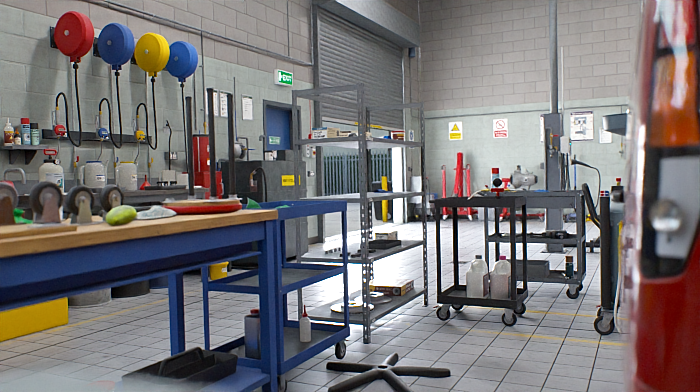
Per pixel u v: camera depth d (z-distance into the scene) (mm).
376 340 3766
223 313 4630
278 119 8670
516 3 12765
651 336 1049
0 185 1776
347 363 3161
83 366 3387
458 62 13372
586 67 12208
